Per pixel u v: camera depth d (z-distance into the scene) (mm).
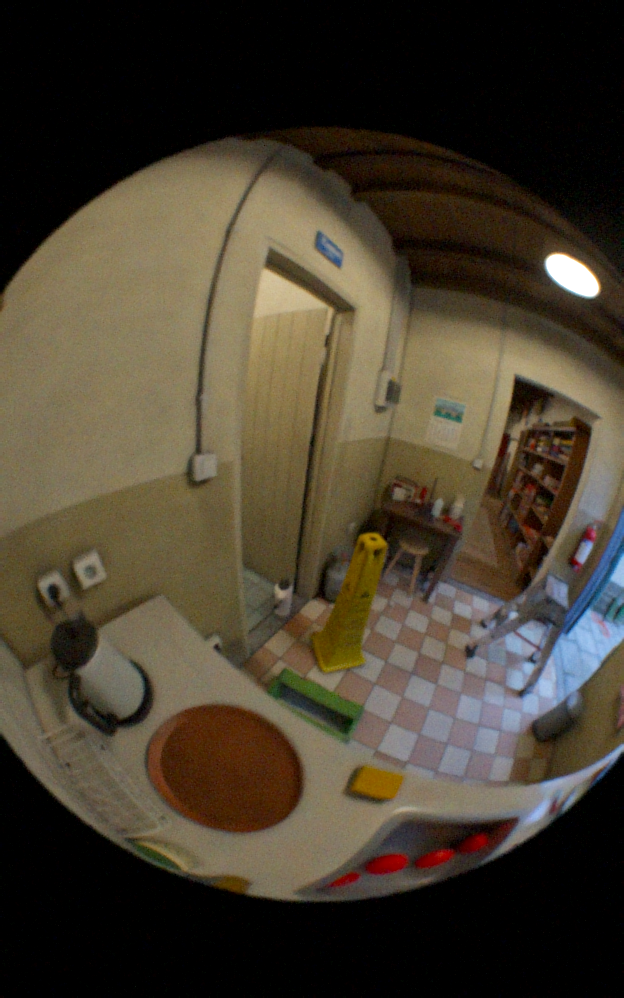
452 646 1545
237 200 240
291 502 1590
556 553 1510
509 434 6311
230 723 355
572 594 1410
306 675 1289
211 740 309
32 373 165
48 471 287
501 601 2027
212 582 869
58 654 184
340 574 1752
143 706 313
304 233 502
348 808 210
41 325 117
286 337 1204
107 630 450
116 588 514
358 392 1345
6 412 136
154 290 310
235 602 1039
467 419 1699
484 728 889
